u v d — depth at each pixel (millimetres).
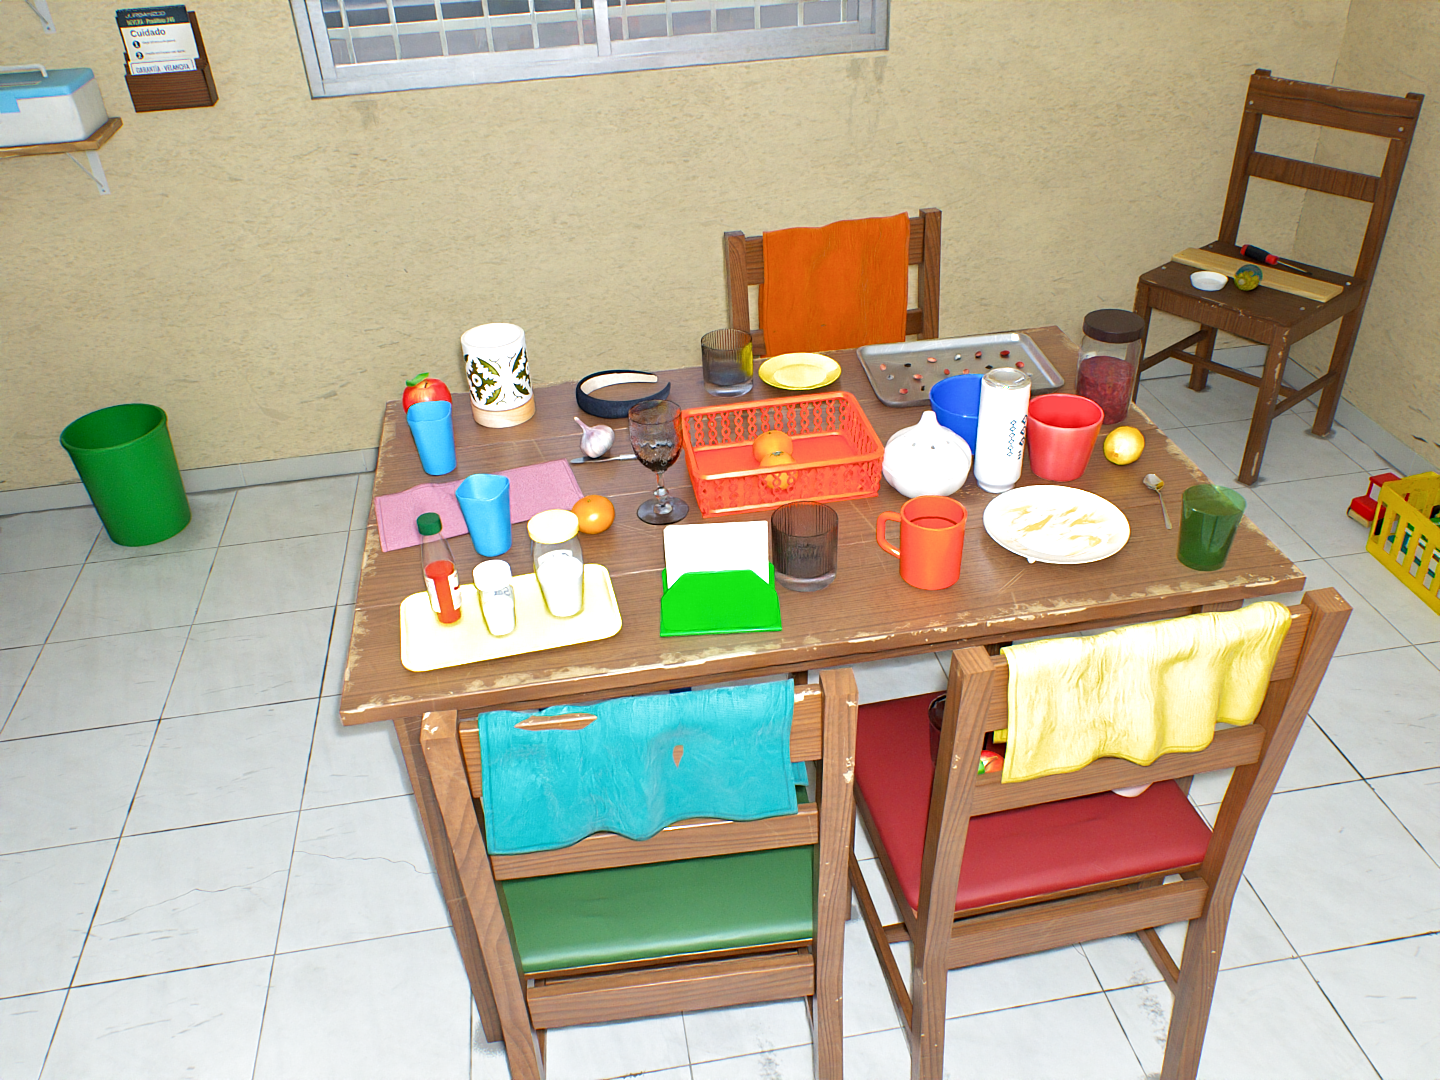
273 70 2724
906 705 1748
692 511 1679
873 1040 1805
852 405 1772
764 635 1440
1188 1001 1598
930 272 2277
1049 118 3083
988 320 3381
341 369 3148
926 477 1628
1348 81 3093
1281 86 2961
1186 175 3234
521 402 1906
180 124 2755
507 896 1492
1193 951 1563
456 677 1401
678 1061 1791
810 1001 1645
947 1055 1779
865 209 3139
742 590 1415
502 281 3087
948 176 3126
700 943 1428
